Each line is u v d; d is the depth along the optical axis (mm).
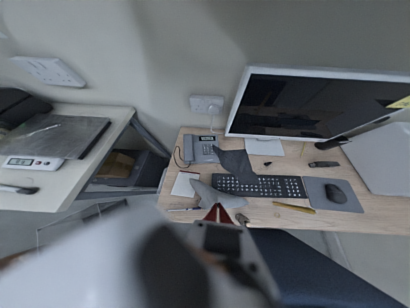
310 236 971
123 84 410
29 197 302
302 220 426
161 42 285
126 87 422
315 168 547
